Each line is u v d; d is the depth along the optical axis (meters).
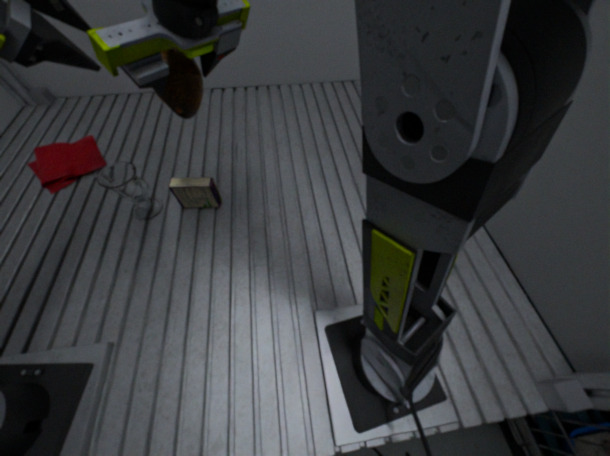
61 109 0.741
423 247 0.121
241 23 0.307
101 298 0.441
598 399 0.337
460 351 0.408
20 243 0.495
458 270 0.488
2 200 0.555
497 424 1.000
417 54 0.072
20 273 0.462
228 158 0.636
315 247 0.505
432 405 0.342
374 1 0.074
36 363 0.371
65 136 0.667
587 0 0.081
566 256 0.391
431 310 0.235
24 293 0.443
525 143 0.084
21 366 0.356
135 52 0.244
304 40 0.726
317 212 0.553
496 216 0.510
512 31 0.067
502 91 0.065
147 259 0.483
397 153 0.097
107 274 0.465
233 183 0.607
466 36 0.061
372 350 0.266
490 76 0.063
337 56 0.777
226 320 0.426
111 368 0.386
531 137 0.084
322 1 0.654
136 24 0.237
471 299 0.462
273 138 0.699
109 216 0.534
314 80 0.831
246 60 0.749
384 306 0.187
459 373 0.391
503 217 0.494
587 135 0.348
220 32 0.293
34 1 0.257
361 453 0.944
